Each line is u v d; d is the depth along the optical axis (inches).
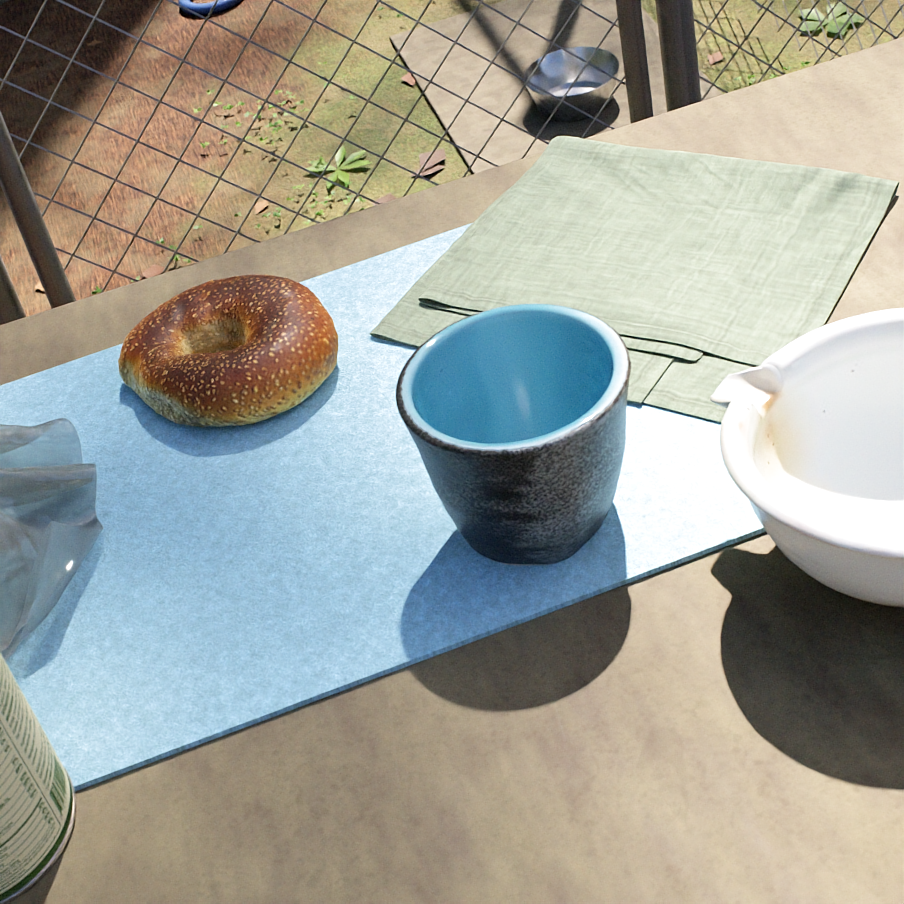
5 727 21.73
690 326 29.21
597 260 31.19
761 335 28.94
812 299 29.43
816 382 25.00
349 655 25.09
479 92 120.12
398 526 27.02
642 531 25.88
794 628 23.99
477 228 32.87
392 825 22.72
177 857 23.01
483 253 32.03
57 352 32.81
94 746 24.69
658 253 31.09
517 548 25.24
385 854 22.39
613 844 21.82
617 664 24.11
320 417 29.53
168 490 28.81
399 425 28.94
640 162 33.49
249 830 23.12
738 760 22.45
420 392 25.44
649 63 118.62
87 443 30.24
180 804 23.70
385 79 125.09
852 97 34.29
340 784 23.42
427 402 25.68
